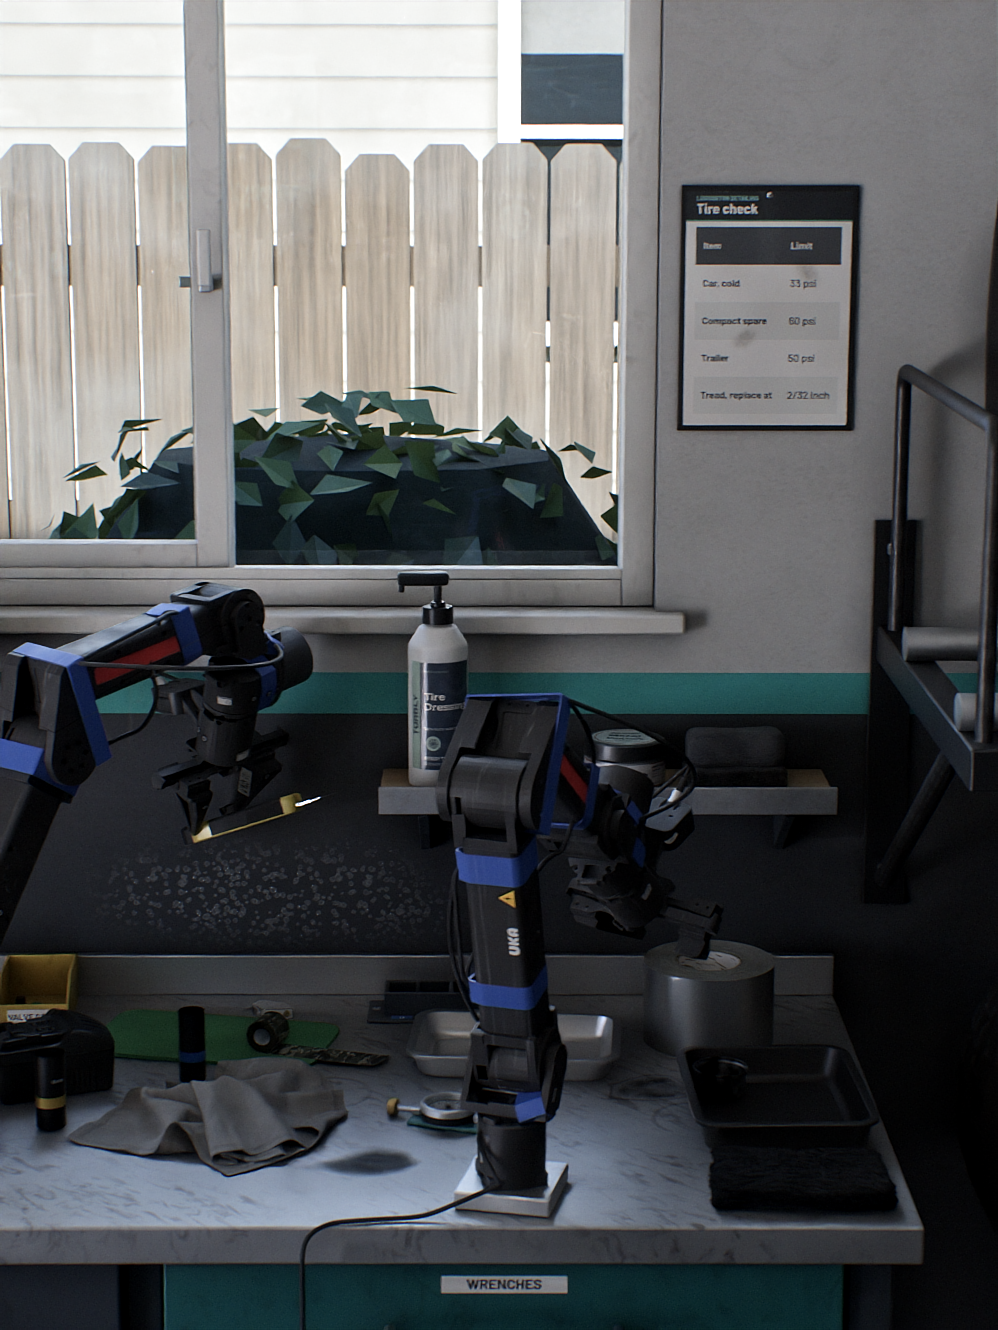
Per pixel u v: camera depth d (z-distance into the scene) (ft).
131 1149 7.965
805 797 8.855
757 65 8.787
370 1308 7.574
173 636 8.451
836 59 8.784
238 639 8.620
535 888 7.410
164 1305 7.573
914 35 8.770
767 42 8.772
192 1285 7.557
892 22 8.761
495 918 7.366
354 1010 9.226
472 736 7.326
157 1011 9.169
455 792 7.225
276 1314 7.576
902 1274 9.667
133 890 9.356
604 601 9.254
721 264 8.905
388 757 9.264
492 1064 7.567
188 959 9.356
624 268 9.089
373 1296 7.567
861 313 8.955
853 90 8.805
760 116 8.821
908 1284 9.675
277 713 9.230
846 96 8.809
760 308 8.936
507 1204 7.517
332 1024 9.040
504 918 7.355
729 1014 8.717
